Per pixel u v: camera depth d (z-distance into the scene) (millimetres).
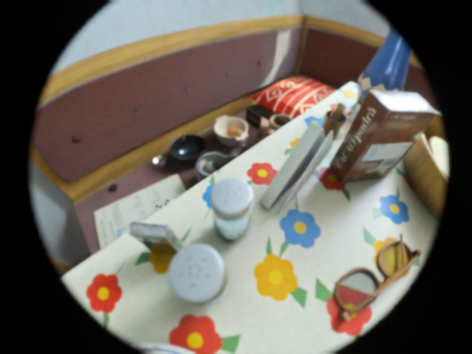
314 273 188
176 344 144
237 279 185
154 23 480
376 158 226
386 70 309
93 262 188
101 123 495
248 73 796
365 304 162
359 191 257
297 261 197
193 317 161
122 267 188
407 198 248
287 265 194
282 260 198
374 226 221
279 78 978
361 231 218
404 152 225
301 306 167
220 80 714
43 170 449
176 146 669
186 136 692
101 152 543
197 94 678
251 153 305
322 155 250
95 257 192
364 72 356
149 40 475
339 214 234
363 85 357
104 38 415
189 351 129
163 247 178
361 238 212
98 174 598
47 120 382
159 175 636
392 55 290
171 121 668
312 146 215
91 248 463
